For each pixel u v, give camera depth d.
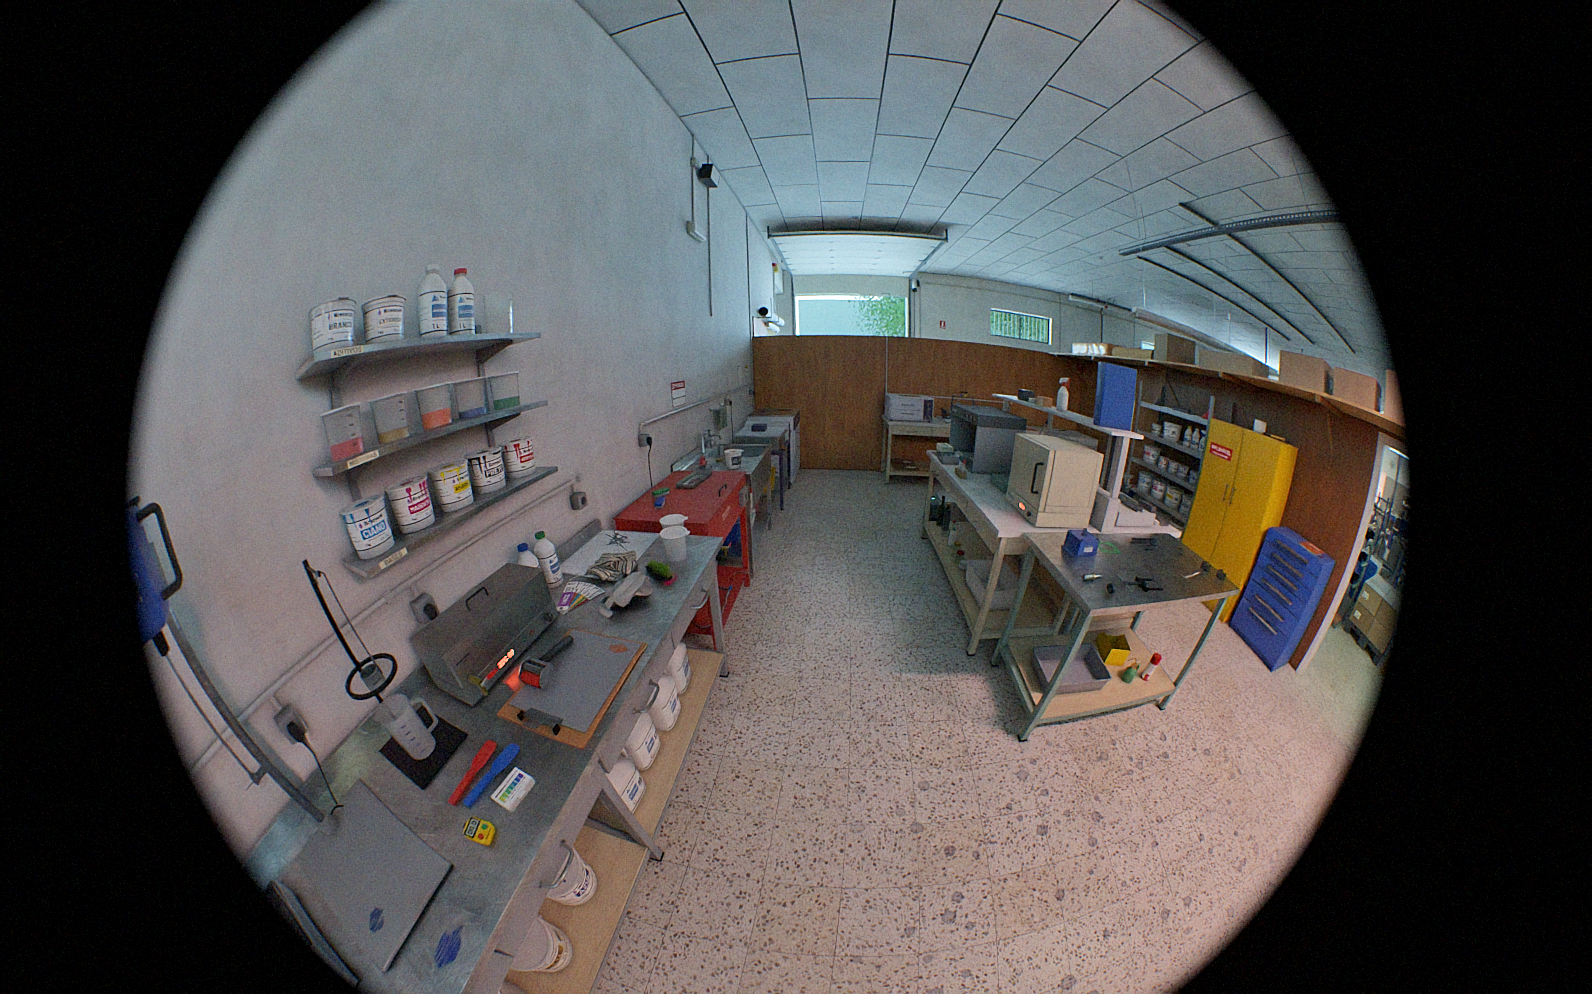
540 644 1.077
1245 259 1.534
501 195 0.928
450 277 0.847
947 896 0.811
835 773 1.466
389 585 0.749
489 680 0.858
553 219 1.258
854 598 2.807
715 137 2.539
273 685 0.294
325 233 0.347
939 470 3.067
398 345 0.589
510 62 0.584
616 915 0.686
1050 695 1.305
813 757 1.562
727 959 0.656
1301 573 0.806
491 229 0.949
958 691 1.849
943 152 2.535
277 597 0.371
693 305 3.090
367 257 0.517
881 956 0.628
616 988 0.473
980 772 1.335
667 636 1.192
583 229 1.484
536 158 1.014
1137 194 1.887
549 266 1.325
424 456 0.887
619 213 1.751
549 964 0.393
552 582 1.391
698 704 1.675
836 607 2.714
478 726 0.726
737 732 1.721
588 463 1.834
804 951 0.686
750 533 2.985
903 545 3.562
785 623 2.568
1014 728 1.525
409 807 0.430
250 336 0.237
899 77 1.514
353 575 0.625
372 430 0.684
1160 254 2.926
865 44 1.201
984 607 1.965
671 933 0.742
